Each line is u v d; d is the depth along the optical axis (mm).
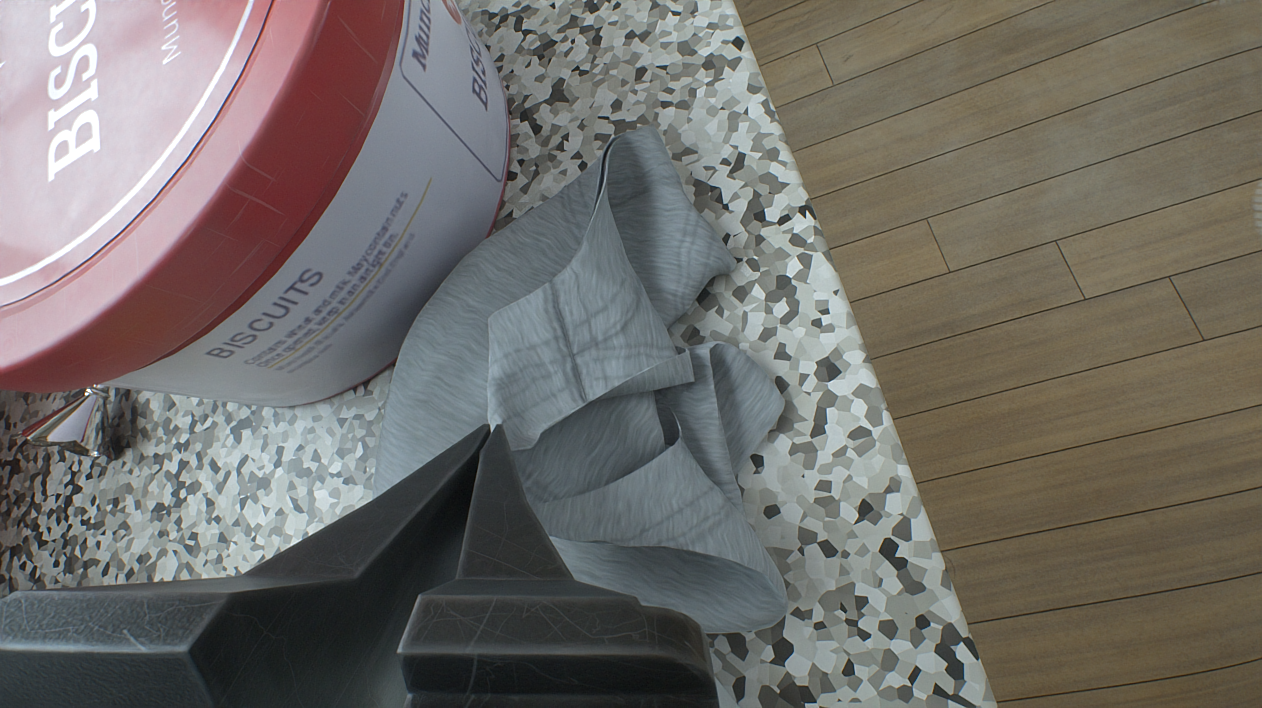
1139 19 965
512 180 194
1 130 134
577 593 53
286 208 116
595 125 189
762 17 1188
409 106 140
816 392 150
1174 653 778
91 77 127
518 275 157
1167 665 778
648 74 187
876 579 136
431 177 154
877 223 1026
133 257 107
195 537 203
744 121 172
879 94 1076
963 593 868
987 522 878
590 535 120
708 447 145
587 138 188
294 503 193
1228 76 905
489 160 180
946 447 917
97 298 108
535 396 136
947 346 948
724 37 181
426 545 90
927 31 1074
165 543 207
